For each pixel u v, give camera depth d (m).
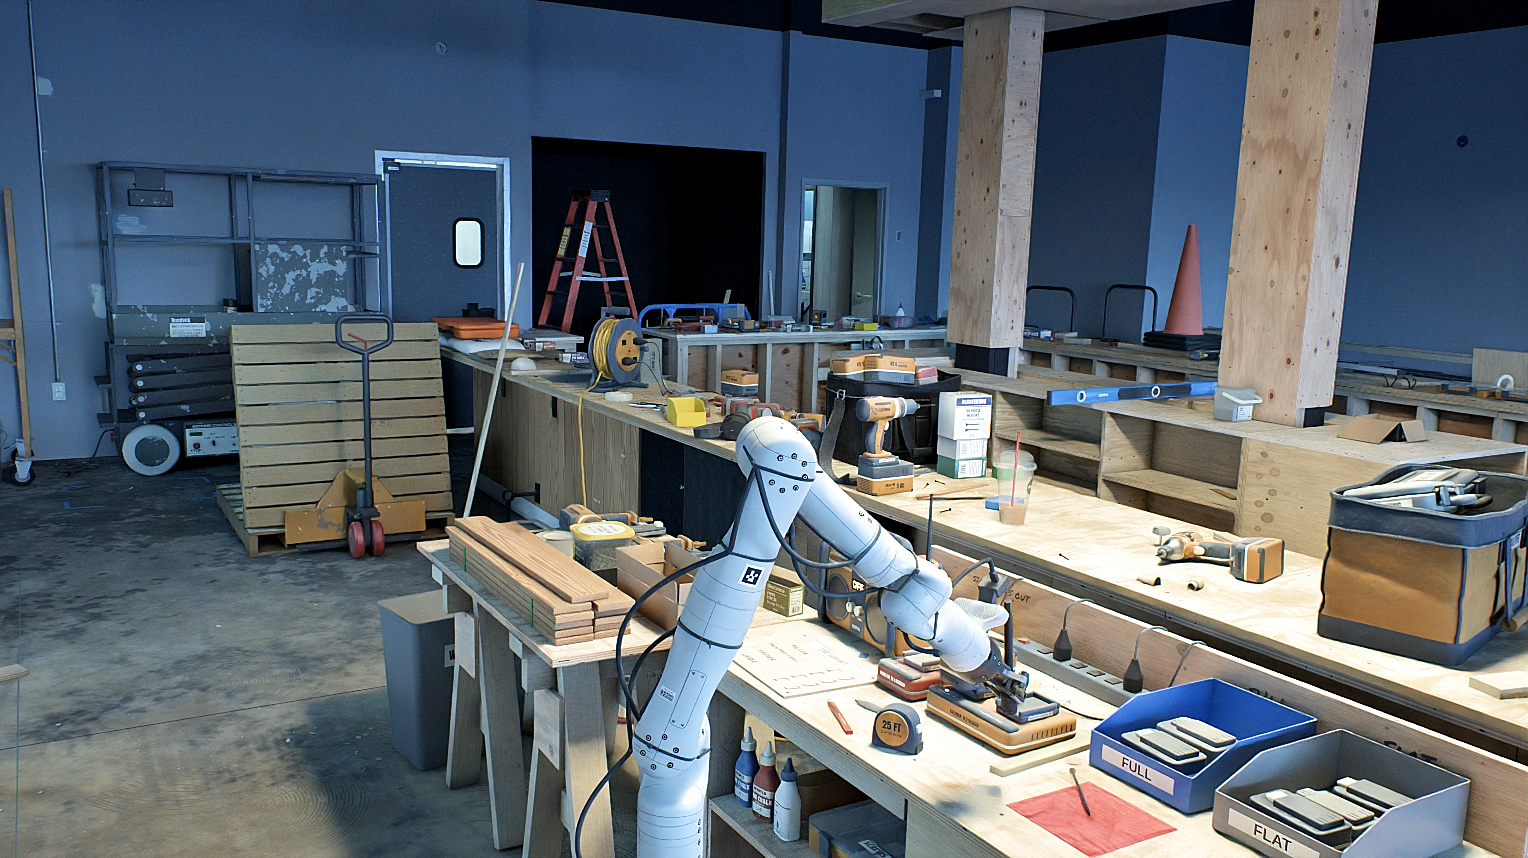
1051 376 6.137
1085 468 5.634
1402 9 10.146
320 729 4.006
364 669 4.544
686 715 1.612
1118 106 10.639
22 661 4.531
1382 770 1.911
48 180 7.858
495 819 3.263
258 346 6.056
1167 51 10.176
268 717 4.090
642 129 10.068
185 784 3.599
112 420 7.765
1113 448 5.163
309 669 4.529
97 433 8.236
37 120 7.752
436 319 6.854
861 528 1.629
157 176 7.481
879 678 2.352
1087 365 8.236
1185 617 2.414
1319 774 1.956
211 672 4.473
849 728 2.138
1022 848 1.754
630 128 10.012
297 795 3.550
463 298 9.420
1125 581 2.590
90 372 8.156
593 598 2.693
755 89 10.540
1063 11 5.965
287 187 8.587
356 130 8.759
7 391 7.934
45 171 7.842
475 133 9.195
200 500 7.108
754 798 2.524
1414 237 10.175
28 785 3.569
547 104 9.624
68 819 3.378
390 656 3.785
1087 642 2.456
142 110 8.060
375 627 5.010
